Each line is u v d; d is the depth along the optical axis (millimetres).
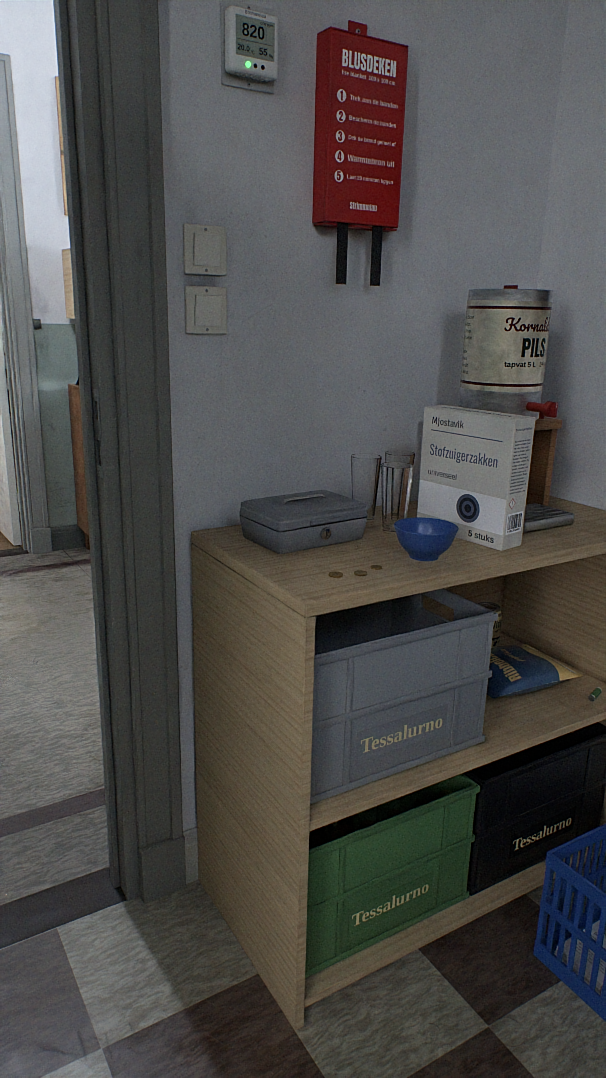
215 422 1417
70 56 1177
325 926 1348
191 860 1642
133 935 1515
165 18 1192
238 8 1219
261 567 1235
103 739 1539
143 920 1552
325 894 1326
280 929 1320
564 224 1661
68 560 3733
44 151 3391
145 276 1265
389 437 1640
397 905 1438
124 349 1280
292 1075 1247
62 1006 1360
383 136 1393
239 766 1380
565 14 1587
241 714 1341
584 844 1473
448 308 1631
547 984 1427
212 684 1440
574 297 1664
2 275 3462
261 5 1263
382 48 1347
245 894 1438
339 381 1536
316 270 1443
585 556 1398
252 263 1372
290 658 1152
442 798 1428
